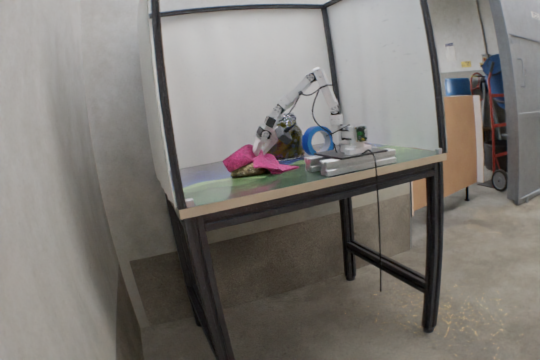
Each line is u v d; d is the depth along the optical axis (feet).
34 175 1.779
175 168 2.715
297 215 5.822
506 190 9.376
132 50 4.503
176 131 4.817
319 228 6.007
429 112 3.835
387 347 4.136
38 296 1.417
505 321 3.956
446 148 3.711
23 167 1.592
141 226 4.974
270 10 4.974
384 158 3.463
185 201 2.777
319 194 3.230
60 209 2.281
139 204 4.916
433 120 3.804
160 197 5.011
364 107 5.004
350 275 6.010
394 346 4.125
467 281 5.238
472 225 7.416
